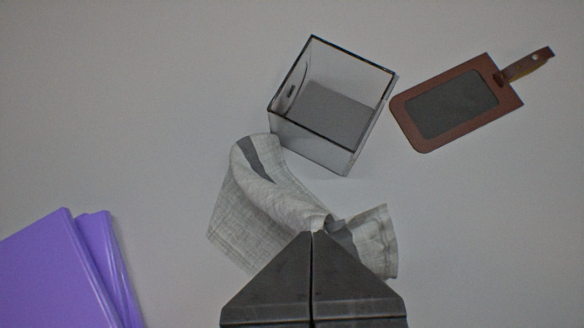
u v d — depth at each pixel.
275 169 0.355
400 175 0.360
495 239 0.344
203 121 0.377
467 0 0.412
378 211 0.207
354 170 0.362
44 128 0.377
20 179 0.363
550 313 0.326
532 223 0.347
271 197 0.253
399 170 0.362
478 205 0.352
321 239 0.177
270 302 0.110
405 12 0.409
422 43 0.399
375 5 0.412
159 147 0.370
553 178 0.358
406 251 0.341
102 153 0.369
